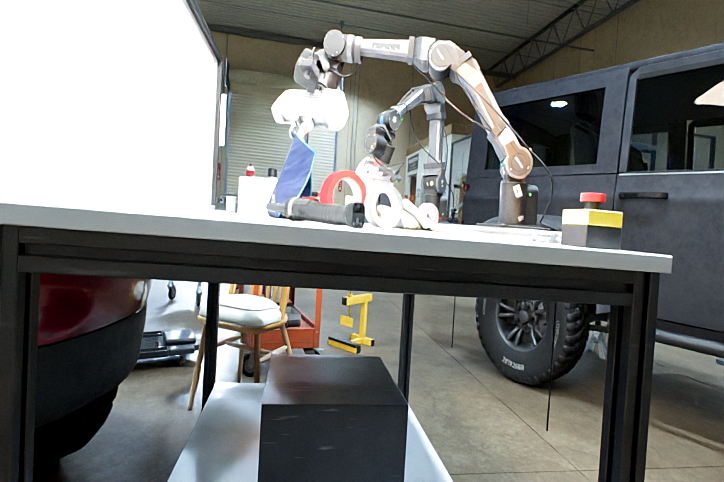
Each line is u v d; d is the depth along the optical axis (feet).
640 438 2.145
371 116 40.916
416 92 4.877
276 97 39.031
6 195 1.806
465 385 9.315
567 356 8.819
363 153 40.904
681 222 7.585
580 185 9.049
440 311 17.218
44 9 1.998
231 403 5.516
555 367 8.922
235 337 7.843
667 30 25.505
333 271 1.875
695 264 7.419
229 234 1.726
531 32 34.335
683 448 7.265
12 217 1.587
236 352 10.174
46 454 4.775
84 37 2.370
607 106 8.831
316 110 3.222
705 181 7.358
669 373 11.489
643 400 2.140
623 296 2.098
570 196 9.161
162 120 3.756
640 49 27.470
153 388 7.819
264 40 38.815
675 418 8.507
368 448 3.521
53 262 1.646
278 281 1.800
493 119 3.226
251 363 8.705
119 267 1.688
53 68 2.094
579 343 8.865
